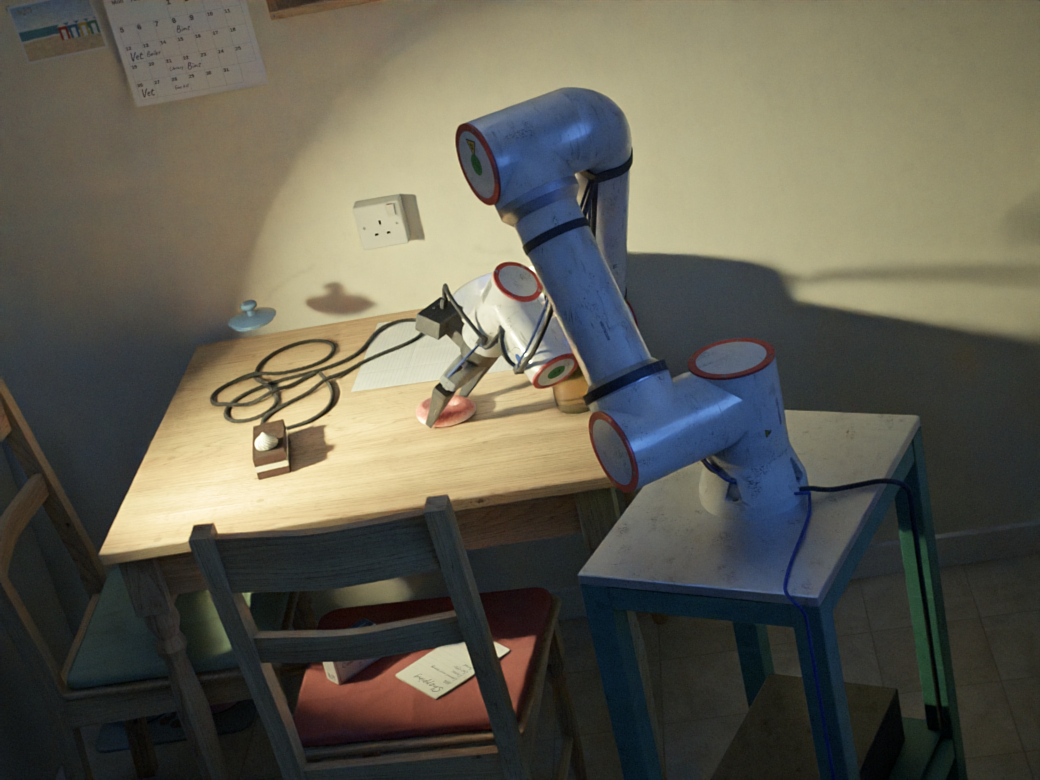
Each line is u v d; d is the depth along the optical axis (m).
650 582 2.414
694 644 3.589
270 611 3.134
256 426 3.031
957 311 3.426
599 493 2.768
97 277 3.475
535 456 2.832
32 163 3.379
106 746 3.682
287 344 3.420
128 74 3.266
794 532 2.450
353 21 3.232
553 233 2.426
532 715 2.831
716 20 3.202
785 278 3.412
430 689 2.826
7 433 3.219
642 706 2.564
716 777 2.722
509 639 2.912
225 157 3.356
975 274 3.392
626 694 2.530
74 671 3.092
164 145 3.351
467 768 2.737
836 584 2.372
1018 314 3.424
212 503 2.908
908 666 3.396
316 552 2.508
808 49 3.218
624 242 2.667
